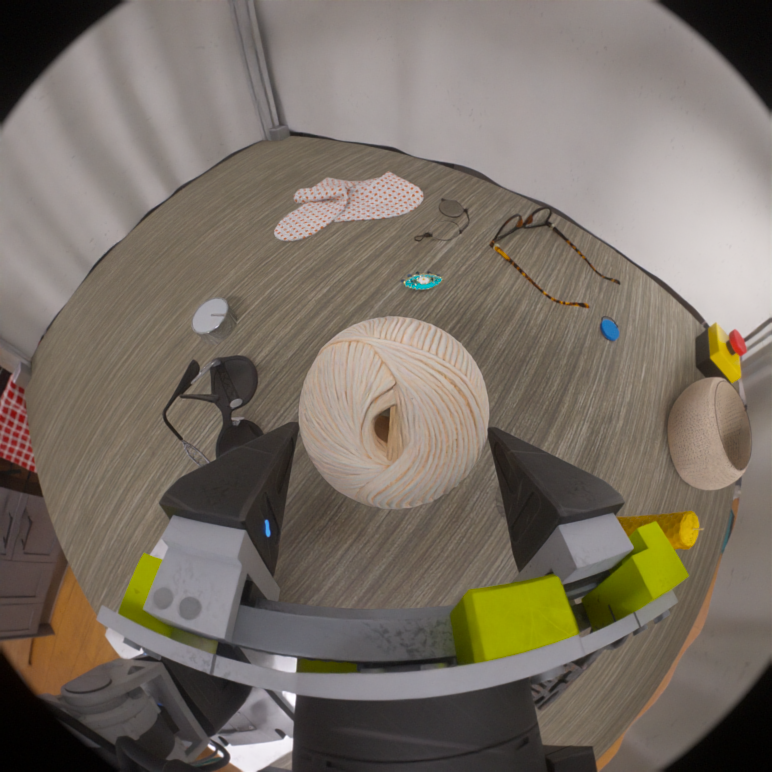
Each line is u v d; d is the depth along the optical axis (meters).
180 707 0.077
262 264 0.334
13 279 0.203
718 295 0.261
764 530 0.116
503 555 0.206
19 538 0.372
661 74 0.090
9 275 0.189
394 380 0.090
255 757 0.098
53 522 0.191
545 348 0.280
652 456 0.230
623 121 0.190
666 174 0.201
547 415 0.253
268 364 0.277
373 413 0.092
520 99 0.257
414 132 0.403
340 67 0.325
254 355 0.281
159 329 0.301
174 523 0.056
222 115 0.422
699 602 0.148
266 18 0.231
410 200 0.373
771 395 0.185
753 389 0.231
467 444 0.094
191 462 0.238
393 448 0.096
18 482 0.374
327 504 0.226
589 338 0.286
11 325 0.232
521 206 0.385
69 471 0.223
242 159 0.497
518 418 0.252
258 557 0.065
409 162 0.439
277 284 0.318
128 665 0.080
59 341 0.312
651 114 0.149
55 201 0.220
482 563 0.205
